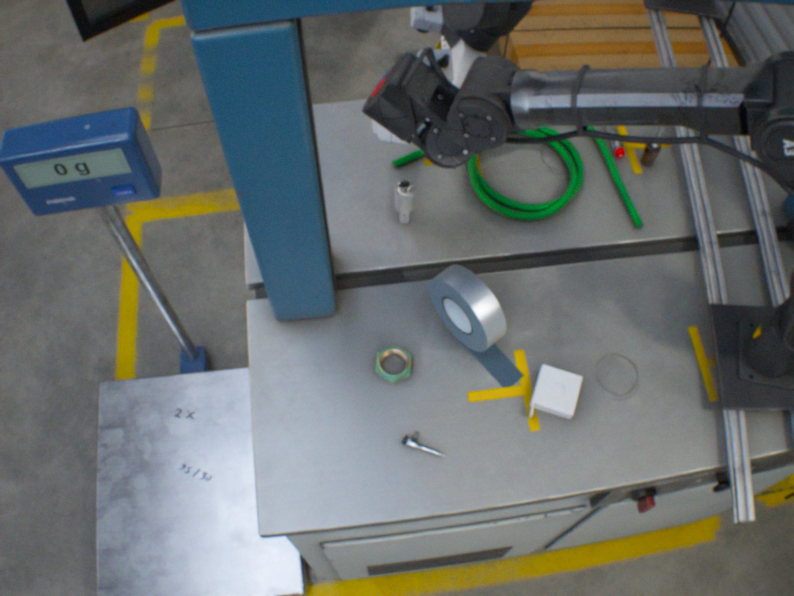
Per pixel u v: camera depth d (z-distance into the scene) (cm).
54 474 157.7
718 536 148.5
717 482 91.8
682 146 97.9
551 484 76.8
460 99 63.0
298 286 78.9
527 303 87.3
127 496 147.6
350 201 94.7
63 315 177.4
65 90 215.6
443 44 89.1
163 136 204.6
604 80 57.6
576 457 78.2
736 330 82.1
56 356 171.9
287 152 59.0
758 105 49.4
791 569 143.5
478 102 61.8
